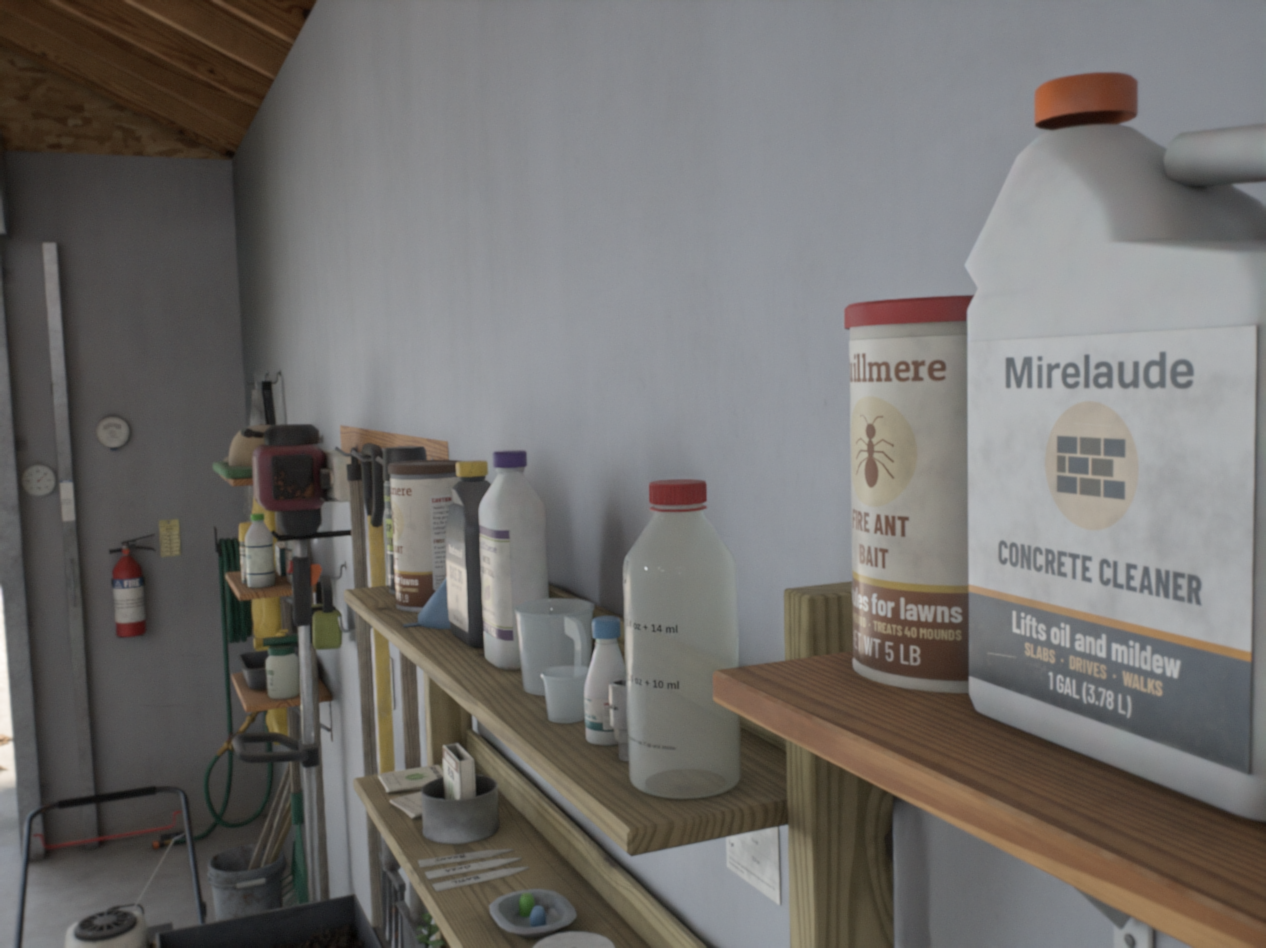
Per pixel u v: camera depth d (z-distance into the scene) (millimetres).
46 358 4715
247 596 3243
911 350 613
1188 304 440
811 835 859
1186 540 447
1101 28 674
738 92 1054
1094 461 489
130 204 4798
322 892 3320
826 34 924
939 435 611
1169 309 449
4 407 4579
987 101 763
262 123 3986
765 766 968
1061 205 513
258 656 3633
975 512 563
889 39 852
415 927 2154
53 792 4832
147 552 4912
